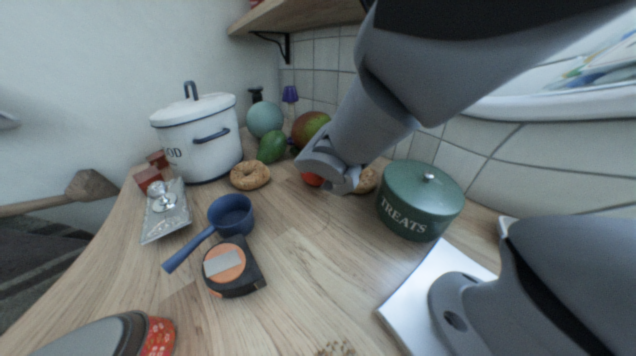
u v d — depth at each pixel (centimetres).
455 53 5.4
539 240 10.4
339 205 30.5
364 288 18.2
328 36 41.1
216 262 16.9
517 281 10.5
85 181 33.7
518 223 11.7
